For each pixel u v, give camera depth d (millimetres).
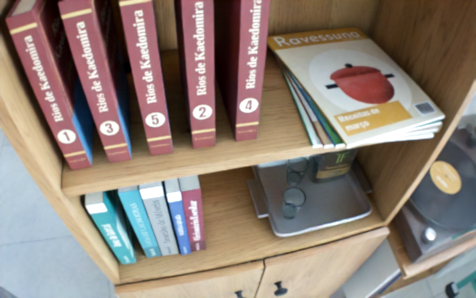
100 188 399
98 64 295
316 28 571
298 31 571
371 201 709
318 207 698
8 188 1449
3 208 1380
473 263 1181
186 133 435
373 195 709
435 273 1063
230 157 411
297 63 495
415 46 475
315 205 701
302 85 464
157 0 474
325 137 417
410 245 679
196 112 372
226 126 442
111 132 367
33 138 319
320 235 663
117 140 379
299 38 540
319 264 719
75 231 441
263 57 330
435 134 476
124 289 616
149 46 294
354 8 545
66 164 406
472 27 337
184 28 287
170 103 469
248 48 319
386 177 647
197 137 404
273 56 539
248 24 297
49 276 1196
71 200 421
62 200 384
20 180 1478
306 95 457
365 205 689
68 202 406
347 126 415
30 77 284
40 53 268
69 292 1162
